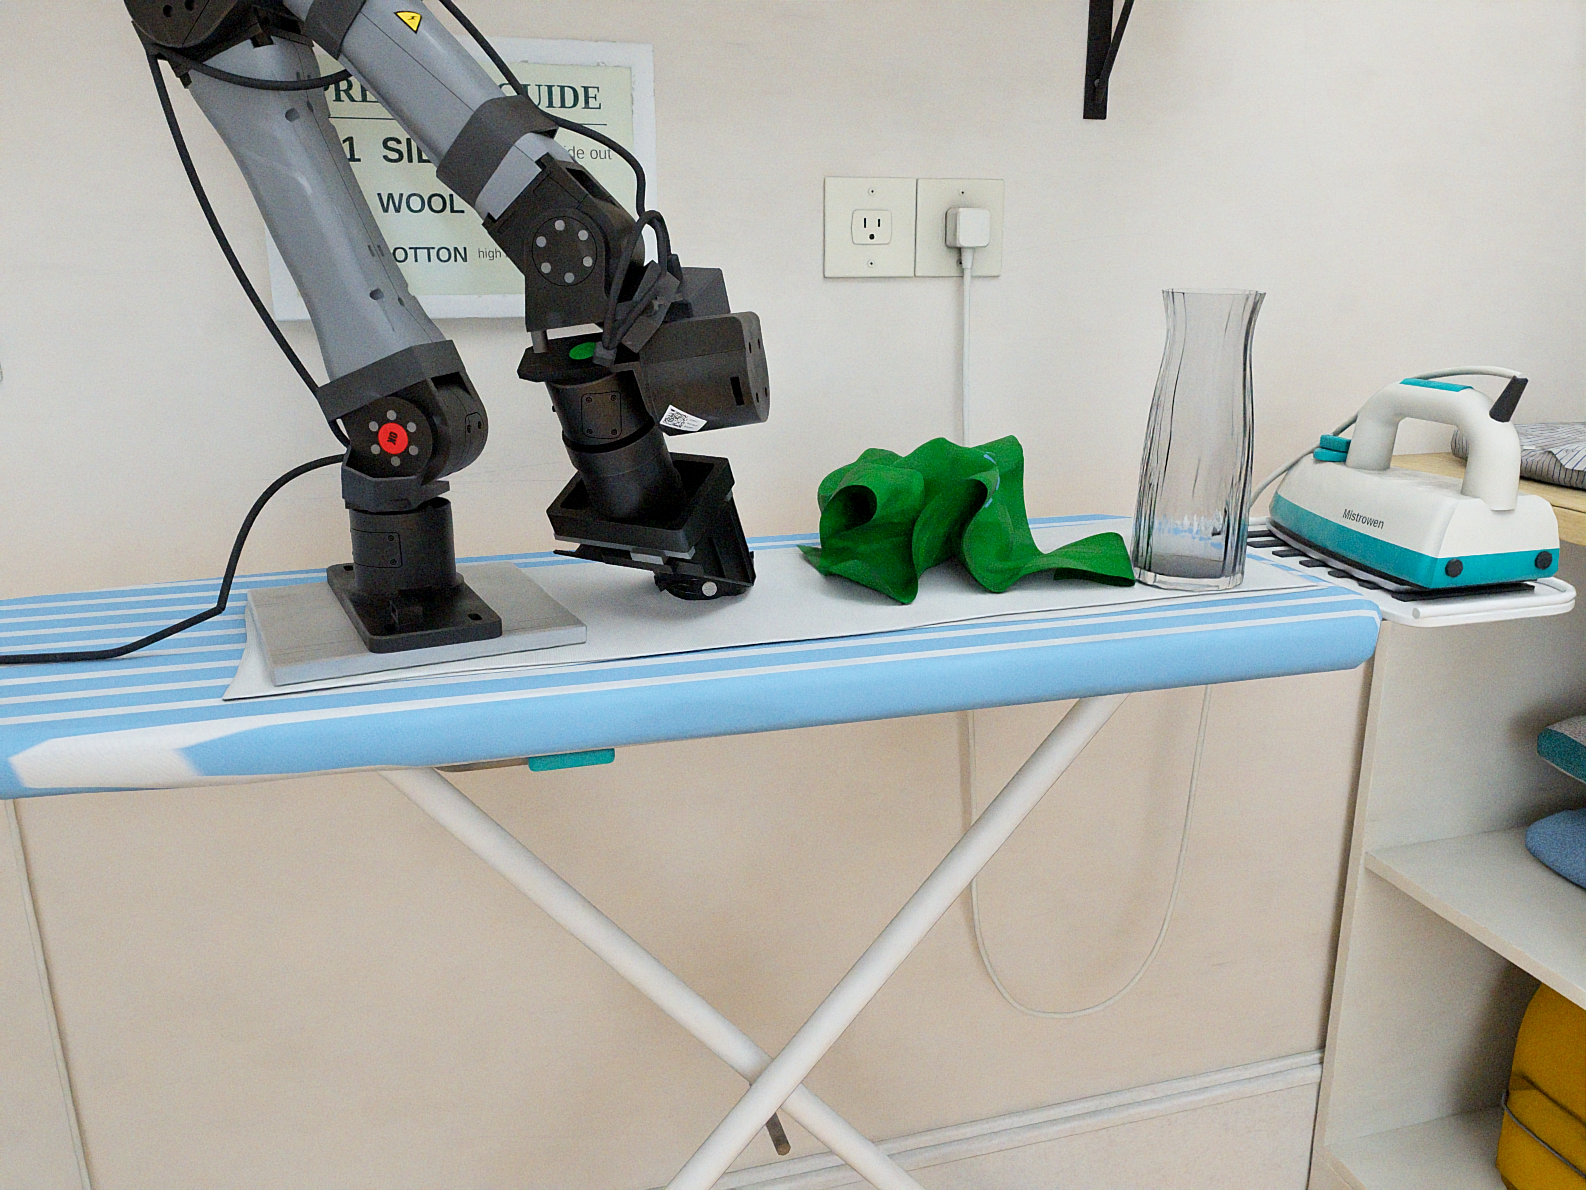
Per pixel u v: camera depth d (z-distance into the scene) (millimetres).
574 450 756
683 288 785
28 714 666
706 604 862
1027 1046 1393
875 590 897
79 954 1072
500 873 911
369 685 710
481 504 1073
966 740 1271
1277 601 877
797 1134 1334
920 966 1325
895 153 1099
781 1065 972
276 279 970
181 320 973
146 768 647
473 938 1172
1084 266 1177
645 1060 1258
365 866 1125
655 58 1023
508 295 1026
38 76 907
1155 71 1149
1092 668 784
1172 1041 1453
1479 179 1277
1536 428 1280
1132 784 1344
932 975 1332
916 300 1139
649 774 1181
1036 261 1162
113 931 1076
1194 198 1192
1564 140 1295
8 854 1035
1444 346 1316
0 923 1047
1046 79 1121
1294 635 823
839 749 1232
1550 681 1423
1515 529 914
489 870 1159
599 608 852
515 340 1048
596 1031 1234
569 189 698
